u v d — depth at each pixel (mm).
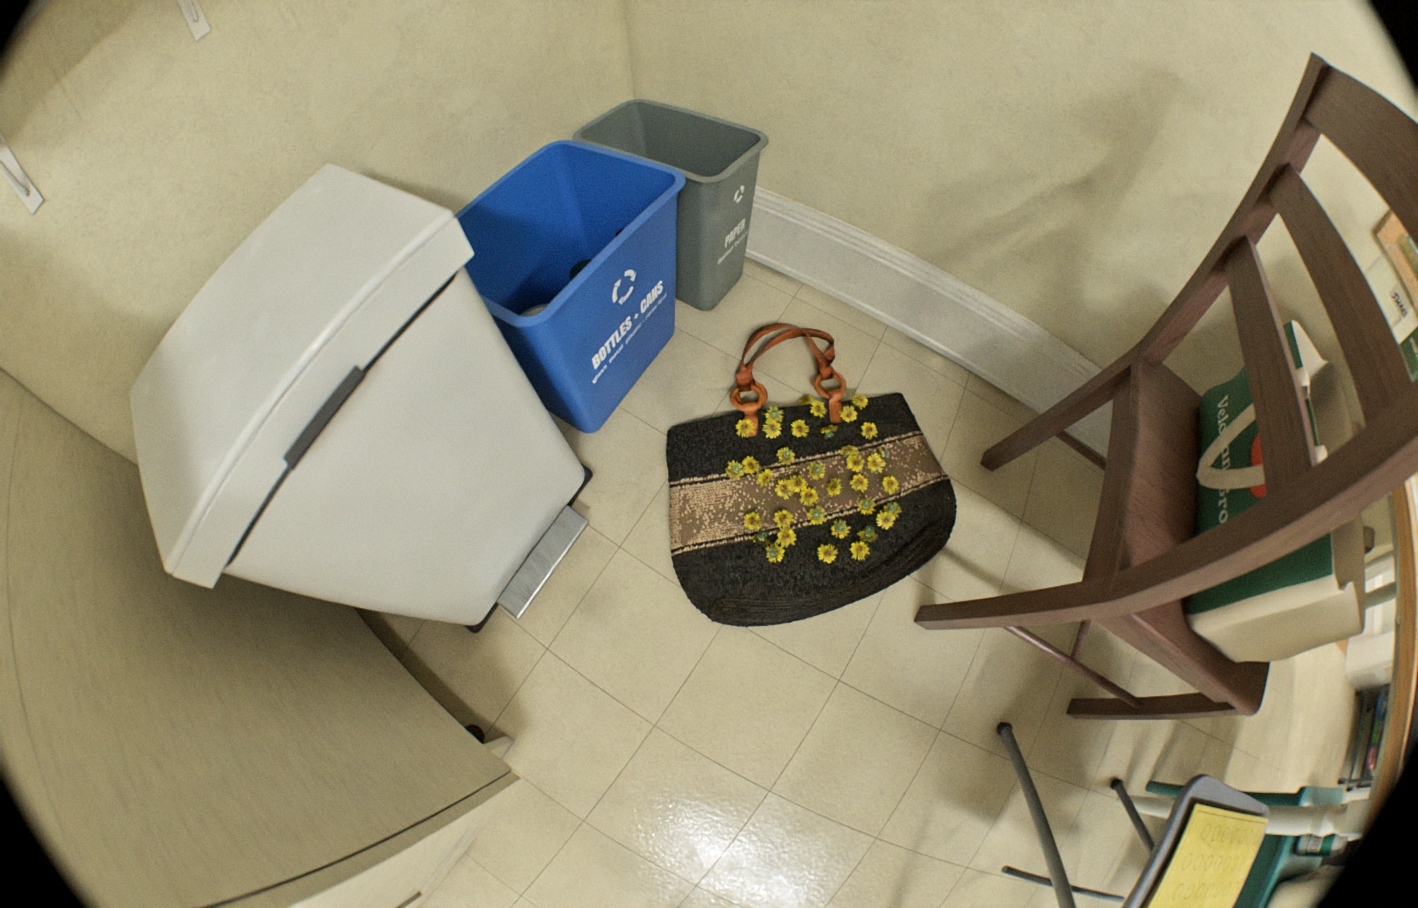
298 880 128
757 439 886
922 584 772
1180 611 307
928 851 528
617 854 555
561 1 598
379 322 313
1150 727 559
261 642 347
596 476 879
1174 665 318
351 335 293
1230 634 252
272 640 370
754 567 773
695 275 953
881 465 835
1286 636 176
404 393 377
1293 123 121
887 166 749
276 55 288
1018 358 871
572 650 730
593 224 898
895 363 993
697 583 766
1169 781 475
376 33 387
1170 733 537
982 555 790
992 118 553
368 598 433
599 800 605
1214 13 173
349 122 441
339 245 314
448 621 633
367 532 398
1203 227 407
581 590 780
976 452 891
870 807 586
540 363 668
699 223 813
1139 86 346
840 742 649
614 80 839
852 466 840
